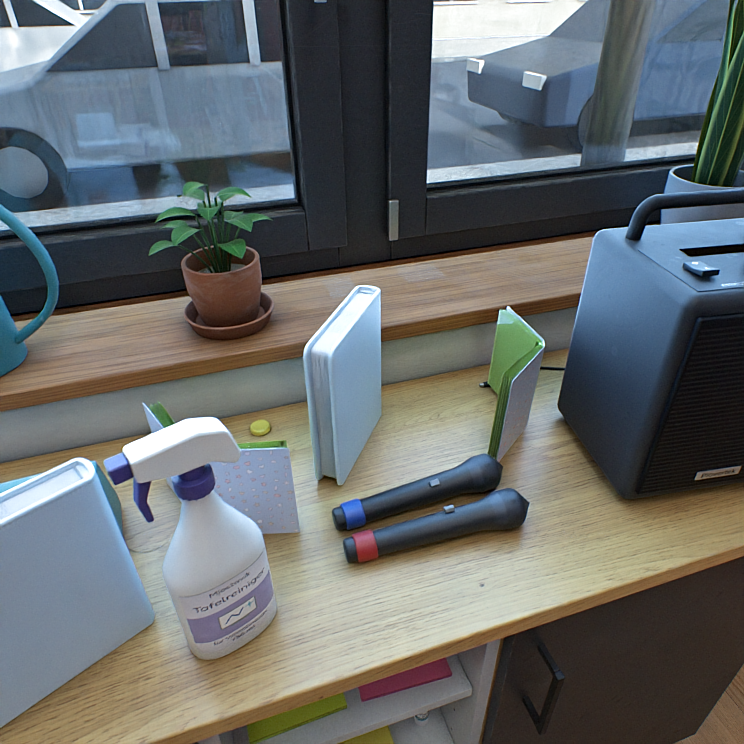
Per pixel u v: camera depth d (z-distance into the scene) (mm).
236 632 560
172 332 848
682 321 571
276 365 868
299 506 733
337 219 957
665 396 621
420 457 806
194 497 465
